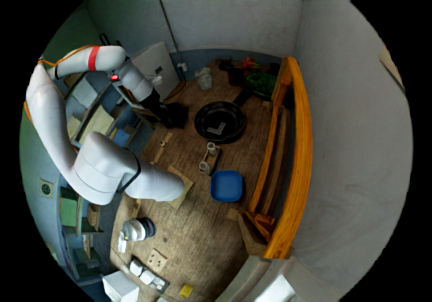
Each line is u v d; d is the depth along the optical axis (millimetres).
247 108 492
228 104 476
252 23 400
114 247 257
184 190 365
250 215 208
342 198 78
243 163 391
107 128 1092
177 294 160
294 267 80
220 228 307
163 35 617
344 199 74
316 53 185
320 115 199
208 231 306
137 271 186
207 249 276
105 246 804
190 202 355
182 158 428
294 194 97
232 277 210
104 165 97
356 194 54
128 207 359
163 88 932
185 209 346
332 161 130
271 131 376
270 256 71
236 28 473
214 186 358
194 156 425
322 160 164
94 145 87
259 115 468
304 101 147
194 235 303
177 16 433
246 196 343
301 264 74
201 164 346
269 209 312
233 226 305
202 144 442
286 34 370
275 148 397
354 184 64
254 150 406
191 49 734
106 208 1159
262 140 418
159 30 562
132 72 210
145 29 534
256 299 62
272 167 370
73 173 65
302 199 92
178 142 461
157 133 499
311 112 251
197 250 276
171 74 942
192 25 511
